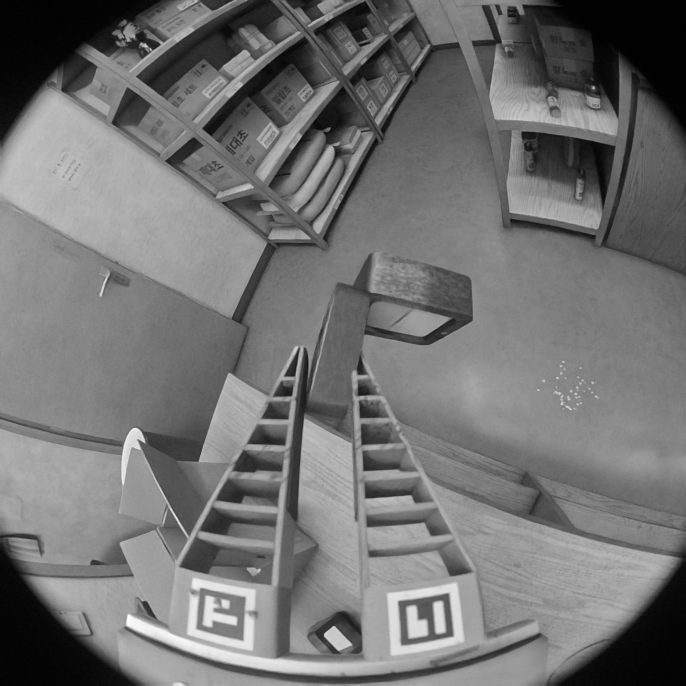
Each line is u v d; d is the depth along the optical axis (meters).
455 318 0.141
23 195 0.580
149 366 1.312
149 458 0.266
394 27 1.493
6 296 0.587
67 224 0.855
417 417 1.153
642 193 0.520
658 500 0.497
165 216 1.305
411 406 1.181
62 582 0.273
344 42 1.338
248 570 0.348
